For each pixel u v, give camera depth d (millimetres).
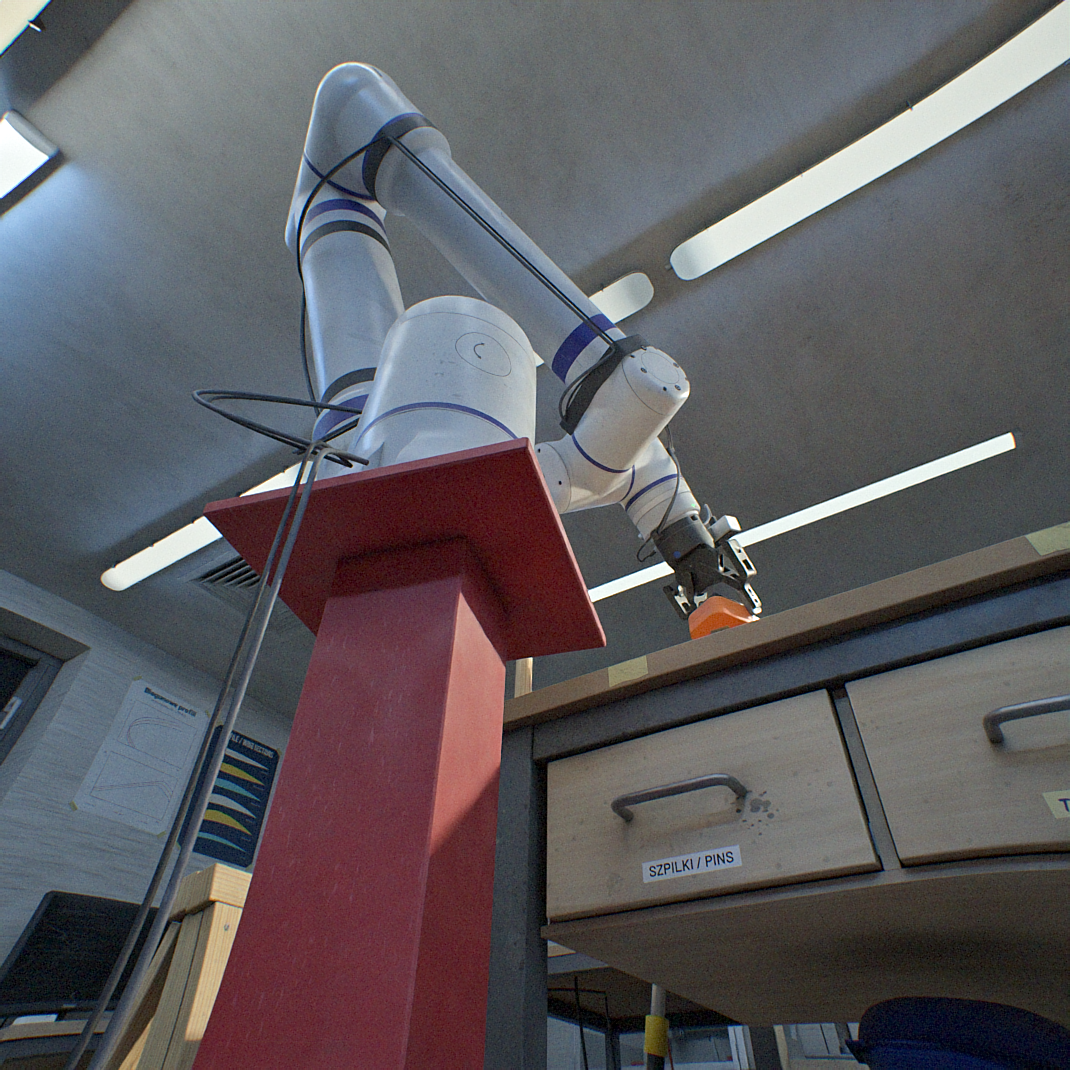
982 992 759
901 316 2163
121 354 2279
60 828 2932
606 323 907
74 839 2957
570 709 756
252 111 1766
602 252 2017
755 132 1789
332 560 520
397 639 454
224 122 1785
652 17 1621
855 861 545
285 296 2124
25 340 2251
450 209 941
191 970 851
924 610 618
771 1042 1055
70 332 2225
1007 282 2086
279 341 2238
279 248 2016
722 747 654
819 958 706
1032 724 534
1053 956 640
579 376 875
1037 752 523
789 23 1634
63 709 3077
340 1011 323
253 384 2359
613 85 1715
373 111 958
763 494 2719
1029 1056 564
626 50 1664
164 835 3243
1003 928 601
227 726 323
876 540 2910
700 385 2348
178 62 1706
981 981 729
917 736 570
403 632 456
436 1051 333
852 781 579
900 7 1629
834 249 2010
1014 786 519
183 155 1843
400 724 412
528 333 929
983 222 1959
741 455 2574
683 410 2424
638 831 653
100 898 2810
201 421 2475
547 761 757
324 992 330
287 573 532
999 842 506
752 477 2654
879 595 626
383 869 359
